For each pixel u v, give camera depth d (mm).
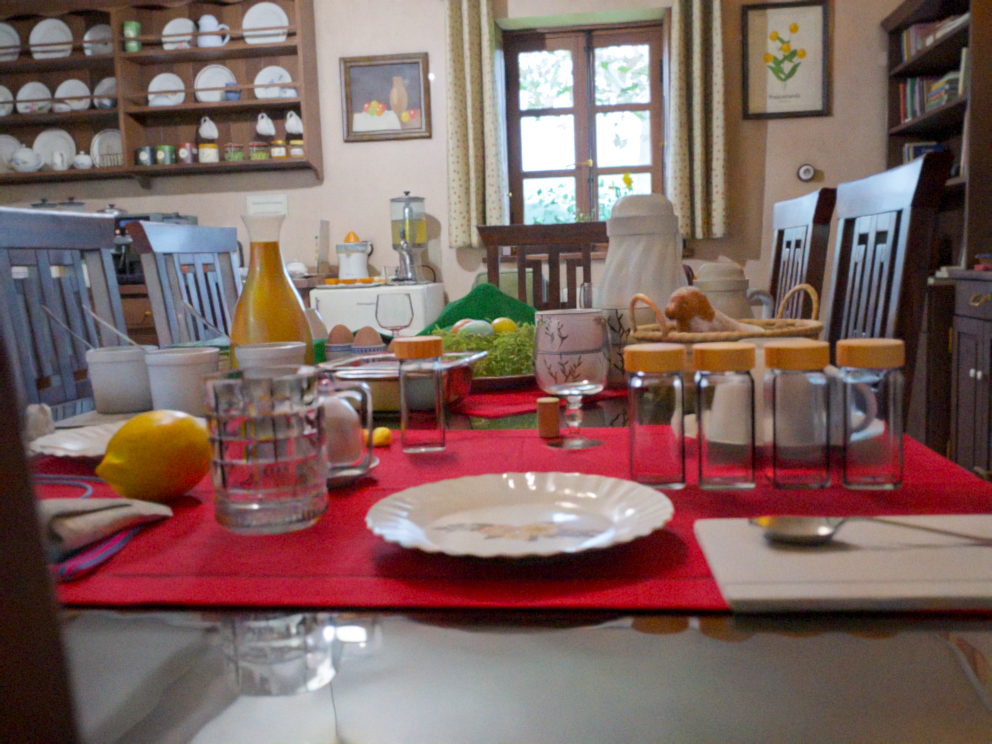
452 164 4621
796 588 482
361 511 697
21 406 152
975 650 438
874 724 373
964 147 3568
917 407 3677
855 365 688
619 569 547
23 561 151
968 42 3748
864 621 481
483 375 1300
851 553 535
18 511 150
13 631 148
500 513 657
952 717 377
